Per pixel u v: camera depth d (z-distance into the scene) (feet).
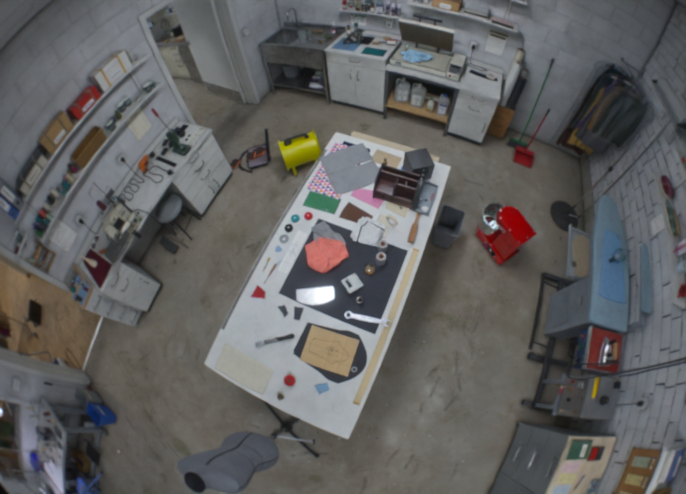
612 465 3.027
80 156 4.554
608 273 5.467
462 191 10.158
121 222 6.090
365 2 8.962
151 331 7.240
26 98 2.517
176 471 4.903
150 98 6.815
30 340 5.616
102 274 5.498
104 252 5.690
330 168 6.796
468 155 11.030
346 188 6.524
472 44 9.180
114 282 5.778
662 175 4.911
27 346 5.377
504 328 7.768
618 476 2.602
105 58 4.532
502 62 9.412
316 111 12.142
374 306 5.258
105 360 6.378
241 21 8.962
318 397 4.388
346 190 6.499
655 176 5.096
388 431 6.336
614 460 3.085
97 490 3.014
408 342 7.619
